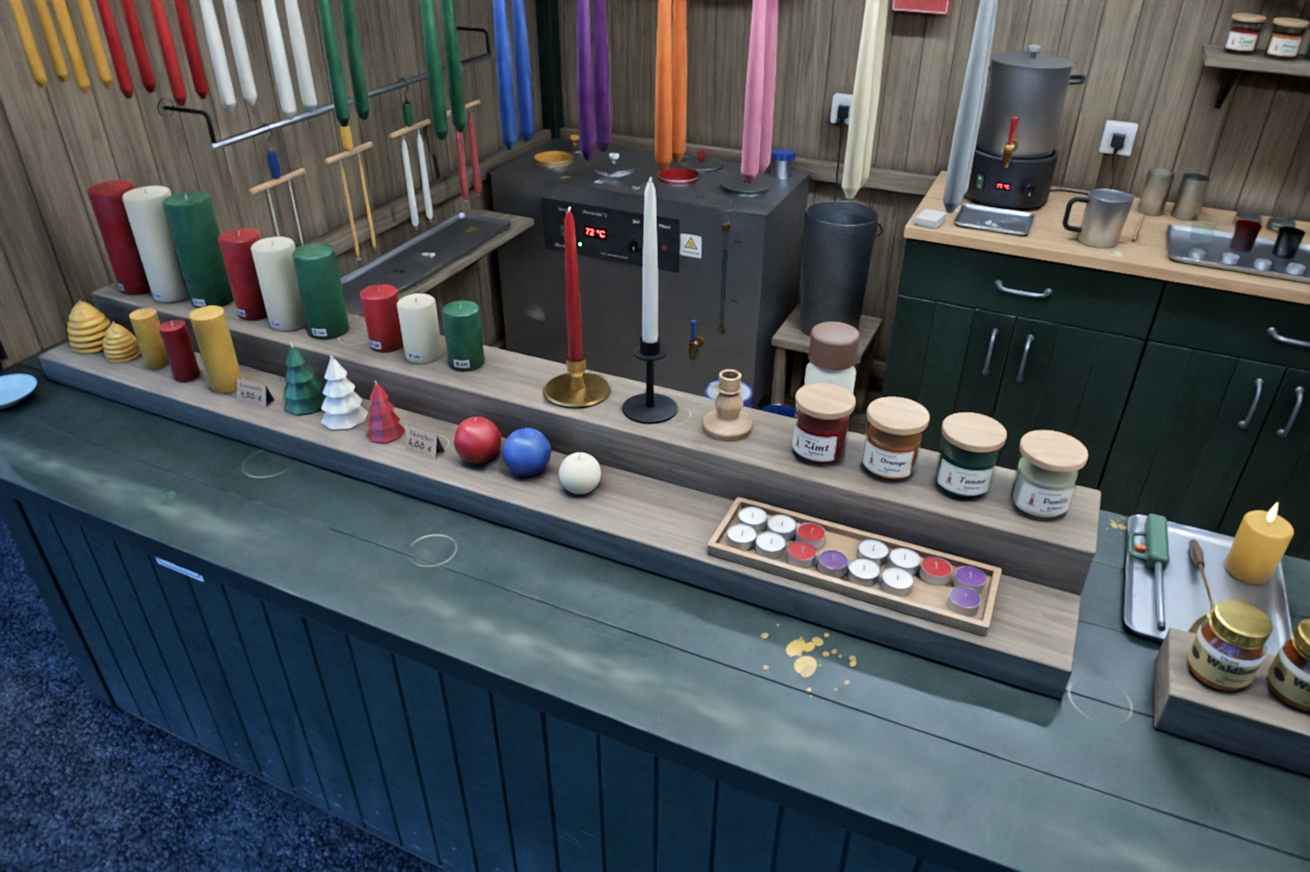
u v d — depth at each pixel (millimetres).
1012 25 2648
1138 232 2458
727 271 2886
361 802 1843
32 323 1836
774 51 968
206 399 1548
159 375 1617
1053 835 923
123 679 2068
